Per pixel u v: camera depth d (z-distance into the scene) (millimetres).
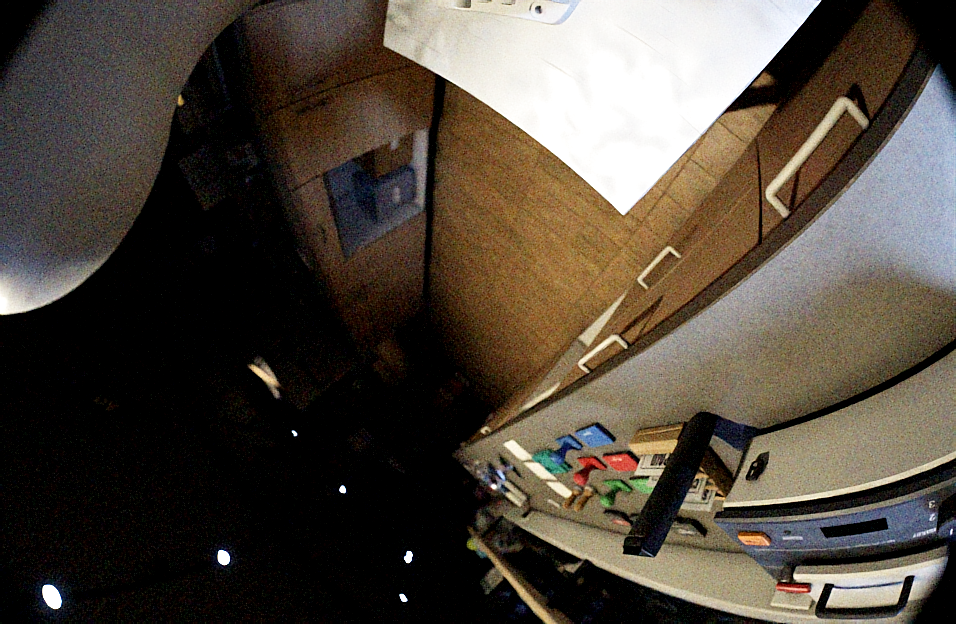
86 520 561
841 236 100
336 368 2664
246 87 610
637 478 477
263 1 505
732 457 281
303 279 1717
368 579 3355
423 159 1567
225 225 3170
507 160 1336
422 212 1912
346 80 858
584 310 1635
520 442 837
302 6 519
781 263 147
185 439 2296
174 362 3134
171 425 2197
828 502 97
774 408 205
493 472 1081
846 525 75
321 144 1001
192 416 2764
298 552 2465
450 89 1238
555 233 1438
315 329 2797
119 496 958
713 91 142
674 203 923
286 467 4522
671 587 443
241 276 8674
